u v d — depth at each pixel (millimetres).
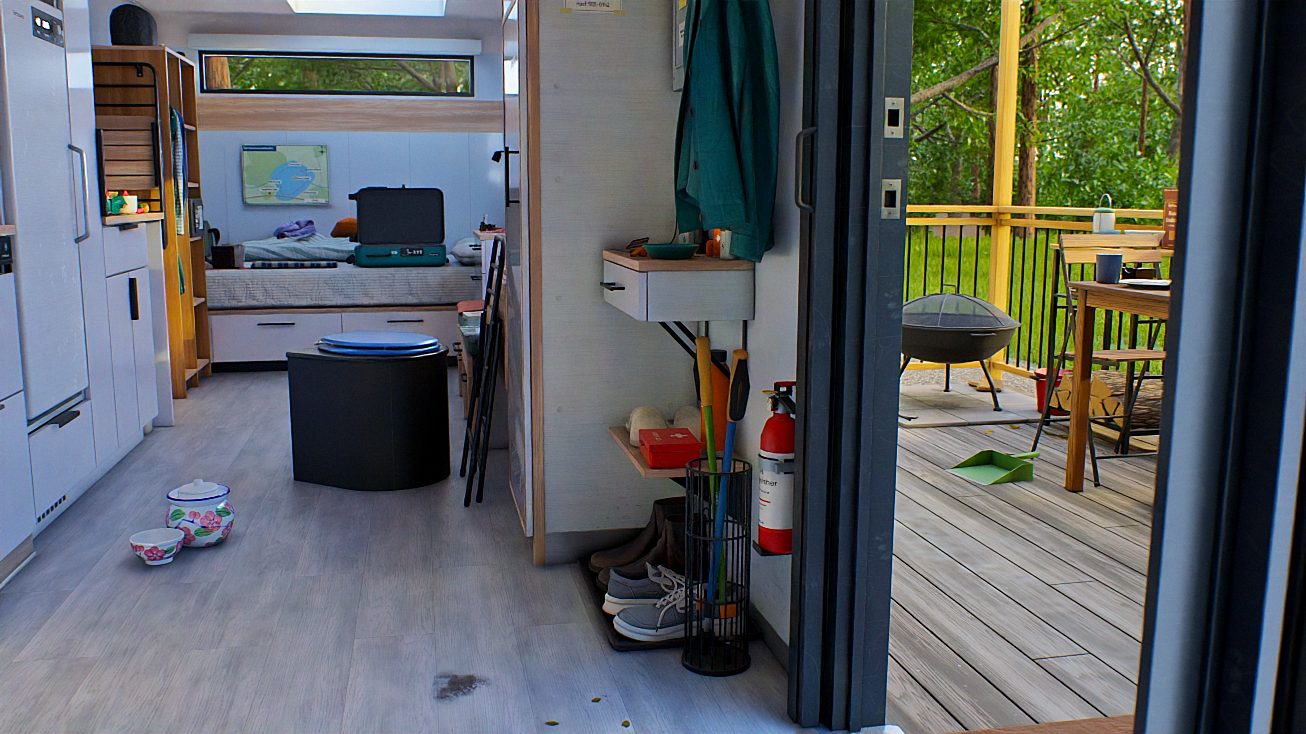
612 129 2839
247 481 3828
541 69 2779
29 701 2149
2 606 2646
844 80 1898
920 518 3421
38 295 3066
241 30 7061
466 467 4041
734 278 2448
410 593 2766
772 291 2341
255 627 2539
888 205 1926
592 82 2810
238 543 3149
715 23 2142
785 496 2126
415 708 2145
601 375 2936
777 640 2376
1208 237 975
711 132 2147
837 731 2049
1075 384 3680
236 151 7202
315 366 3722
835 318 1971
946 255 19962
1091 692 2215
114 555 3034
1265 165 967
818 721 2065
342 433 3707
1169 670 1041
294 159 7267
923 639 2488
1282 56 946
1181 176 976
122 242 3991
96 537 3191
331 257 6697
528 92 2778
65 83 3345
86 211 3400
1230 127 962
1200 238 973
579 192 2848
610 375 2941
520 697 2196
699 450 2495
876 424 1970
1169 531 1016
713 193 2159
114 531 3250
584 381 2929
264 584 2820
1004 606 2685
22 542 2941
